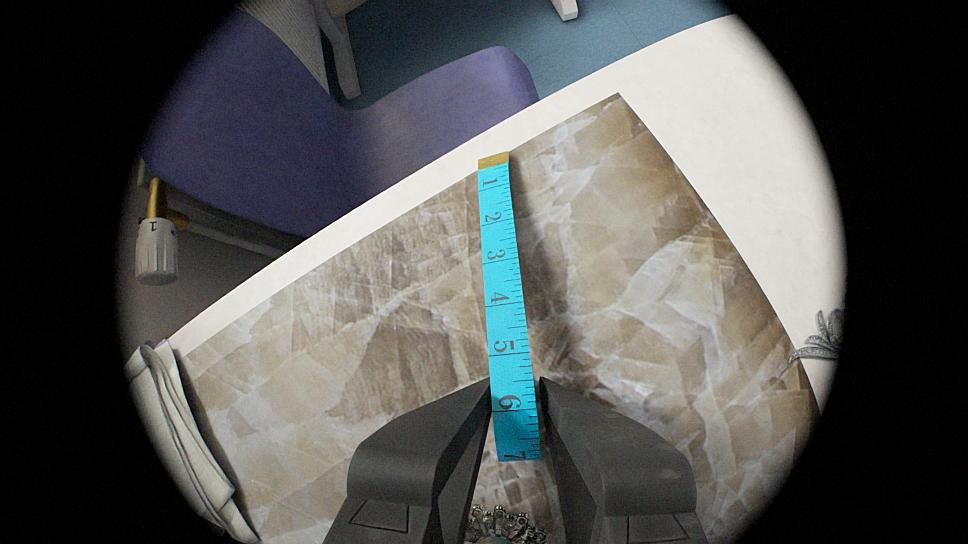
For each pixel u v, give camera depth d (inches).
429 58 47.77
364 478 2.52
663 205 5.76
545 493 5.25
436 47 47.97
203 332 6.80
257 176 15.10
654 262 5.62
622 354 5.45
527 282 5.89
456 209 6.33
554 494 5.23
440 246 6.25
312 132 20.94
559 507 5.18
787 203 5.43
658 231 5.70
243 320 6.65
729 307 5.30
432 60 47.61
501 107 24.49
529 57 45.24
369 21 51.26
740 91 5.91
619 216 5.85
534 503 5.25
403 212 6.52
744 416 4.96
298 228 16.51
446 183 6.49
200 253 17.45
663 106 6.10
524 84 24.98
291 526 5.75
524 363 4.65
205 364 6.63
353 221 6.65
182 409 6.15
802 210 5.35
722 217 5.59
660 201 5.78
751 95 5.86
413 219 6.43
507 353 4.76
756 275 5.33
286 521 5.78
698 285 5.44
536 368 5.62
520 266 5.96
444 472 2.75
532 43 45.61
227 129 14.17
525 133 6.42
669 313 5.44
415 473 2.50
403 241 6.38
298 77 20.16
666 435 5.12
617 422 3.24
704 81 6.06
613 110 6.21
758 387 5.00
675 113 6.04
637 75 6.29
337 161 23.39
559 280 5.82
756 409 4.94
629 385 5.35
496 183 6.05
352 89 46.55
